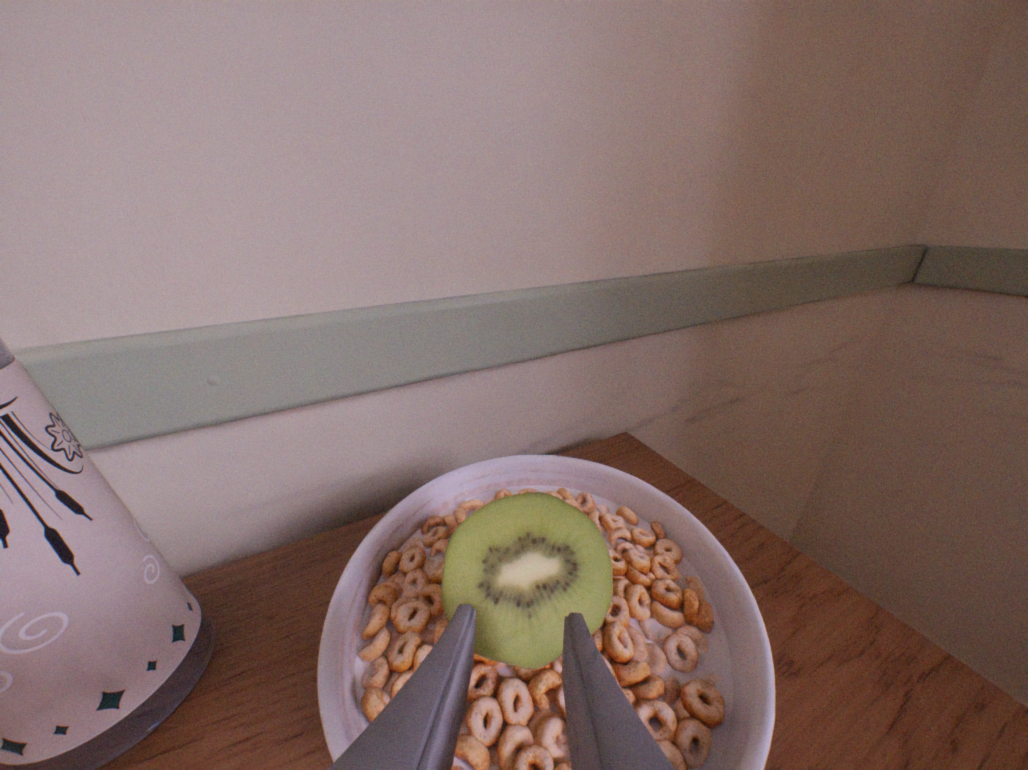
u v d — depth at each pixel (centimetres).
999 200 46.5
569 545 12.9
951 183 49.8
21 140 14.8
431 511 20.0
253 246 19.5
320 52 17.8
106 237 16.9
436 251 23.9
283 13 16.8
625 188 28.4
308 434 24.7
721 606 14.9
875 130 39.8
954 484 55.8
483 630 11.2
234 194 18.4
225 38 16.2
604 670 7.0
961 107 46.0
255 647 18.3
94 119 15.4
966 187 48.7
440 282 24.8
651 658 13.5
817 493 74.1
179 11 15.4
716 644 13.9
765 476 61.8
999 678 55.6
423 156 21.5
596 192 27.4
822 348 53.5
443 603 11.5
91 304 17.5
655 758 5.0
